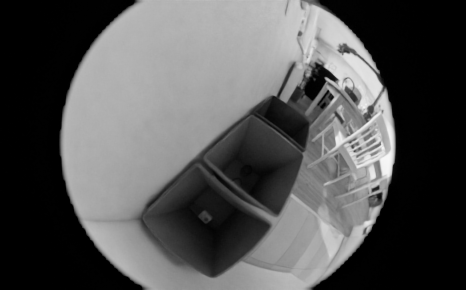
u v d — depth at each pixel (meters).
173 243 0.147
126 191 0.105
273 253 0.329
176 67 0.084
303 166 0.734
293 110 0.473
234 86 0.211
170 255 0.126
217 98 0.195
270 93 0.547
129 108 0.066
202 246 0.222
